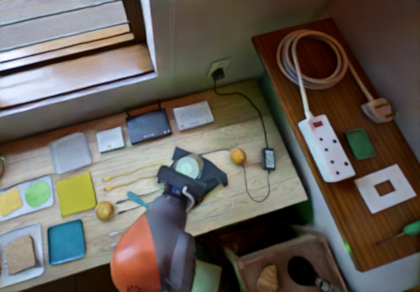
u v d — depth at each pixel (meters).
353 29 0.629
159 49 0.672
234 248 1.325
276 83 0.617
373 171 0.543
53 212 0.940
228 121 1.059
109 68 0.825
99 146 0.990
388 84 0.576
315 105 0.597
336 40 0.659
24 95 0.793
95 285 1.514
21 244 0.885
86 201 0.941
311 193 1.013
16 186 0.970
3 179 0.981
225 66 0.893
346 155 0.556
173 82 0.922
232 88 1.111
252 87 1.113
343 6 0.640
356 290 0.888
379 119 0.562
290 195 0.957
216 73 0.896
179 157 0.997
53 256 0.888
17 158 1.009
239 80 1.117
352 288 0.908
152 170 0.991
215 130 1.046
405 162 0.550
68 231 0.915
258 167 0.993
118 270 0.419
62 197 0.945
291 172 0.986
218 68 0.889
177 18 0.565
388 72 0.569
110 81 0.813
